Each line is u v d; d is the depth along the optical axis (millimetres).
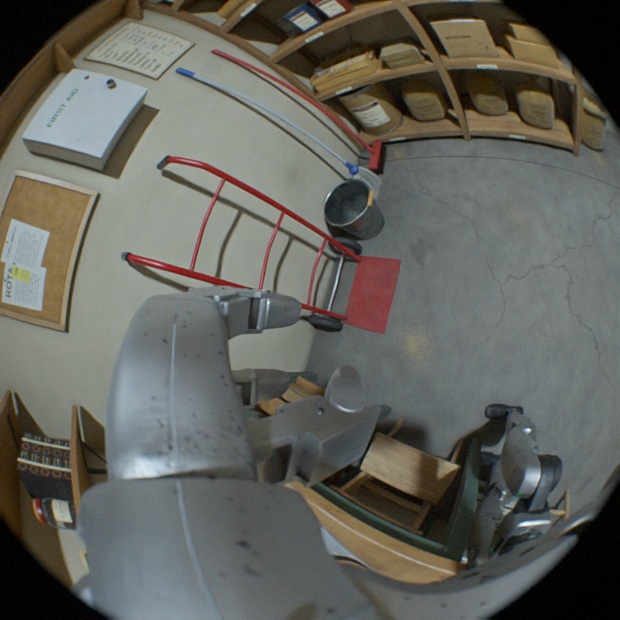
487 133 761
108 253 628
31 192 314
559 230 548
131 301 725
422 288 1079
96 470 505
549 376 539
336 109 1244
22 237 334
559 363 511
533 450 241
